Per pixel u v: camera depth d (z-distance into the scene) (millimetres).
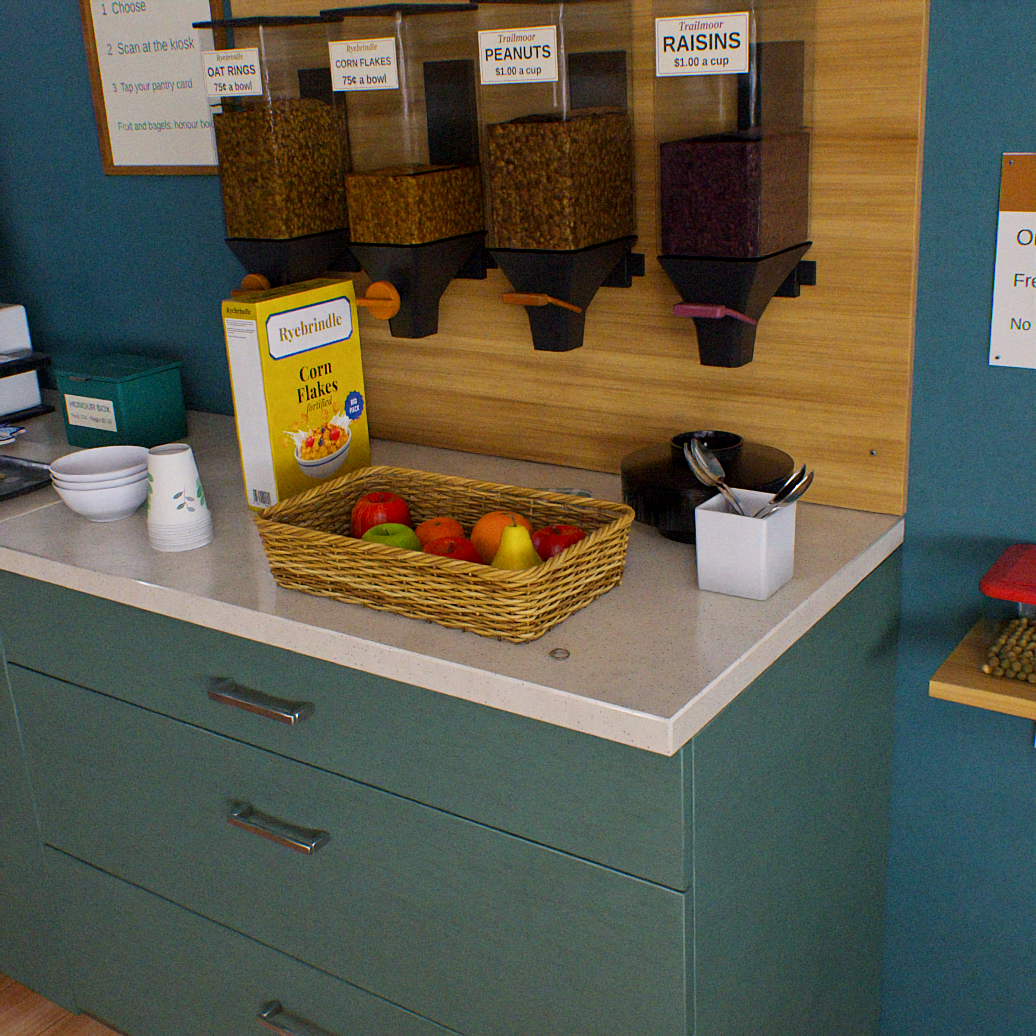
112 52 2197
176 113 2154
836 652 1501
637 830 1258
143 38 2145
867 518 1633
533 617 1314
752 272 1451
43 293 2512
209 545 1666
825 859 1581
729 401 1716
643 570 1508
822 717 1495
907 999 1864
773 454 1598
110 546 1682
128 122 2226
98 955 1948
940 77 1459
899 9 1445
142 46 2152
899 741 1745
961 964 1795
